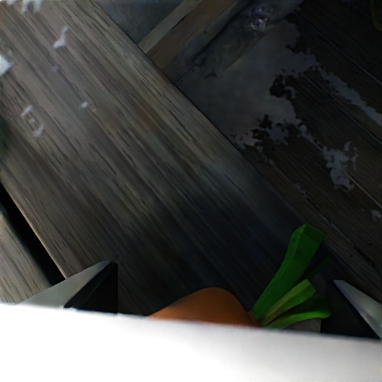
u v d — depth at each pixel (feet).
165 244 0.329
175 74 3.047
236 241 0.315
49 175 0.370
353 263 2.577
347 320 0.215
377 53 2.793
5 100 0.400
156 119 0.353
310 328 0.290
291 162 2.802
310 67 2.895
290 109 2.872
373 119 2.714
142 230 0.337
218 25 2.925
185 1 2.128
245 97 2.976
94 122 0.369
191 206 0.330
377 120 2.705
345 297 0.230
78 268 0.345
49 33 0.402
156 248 0.331
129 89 0.366
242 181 0.323
